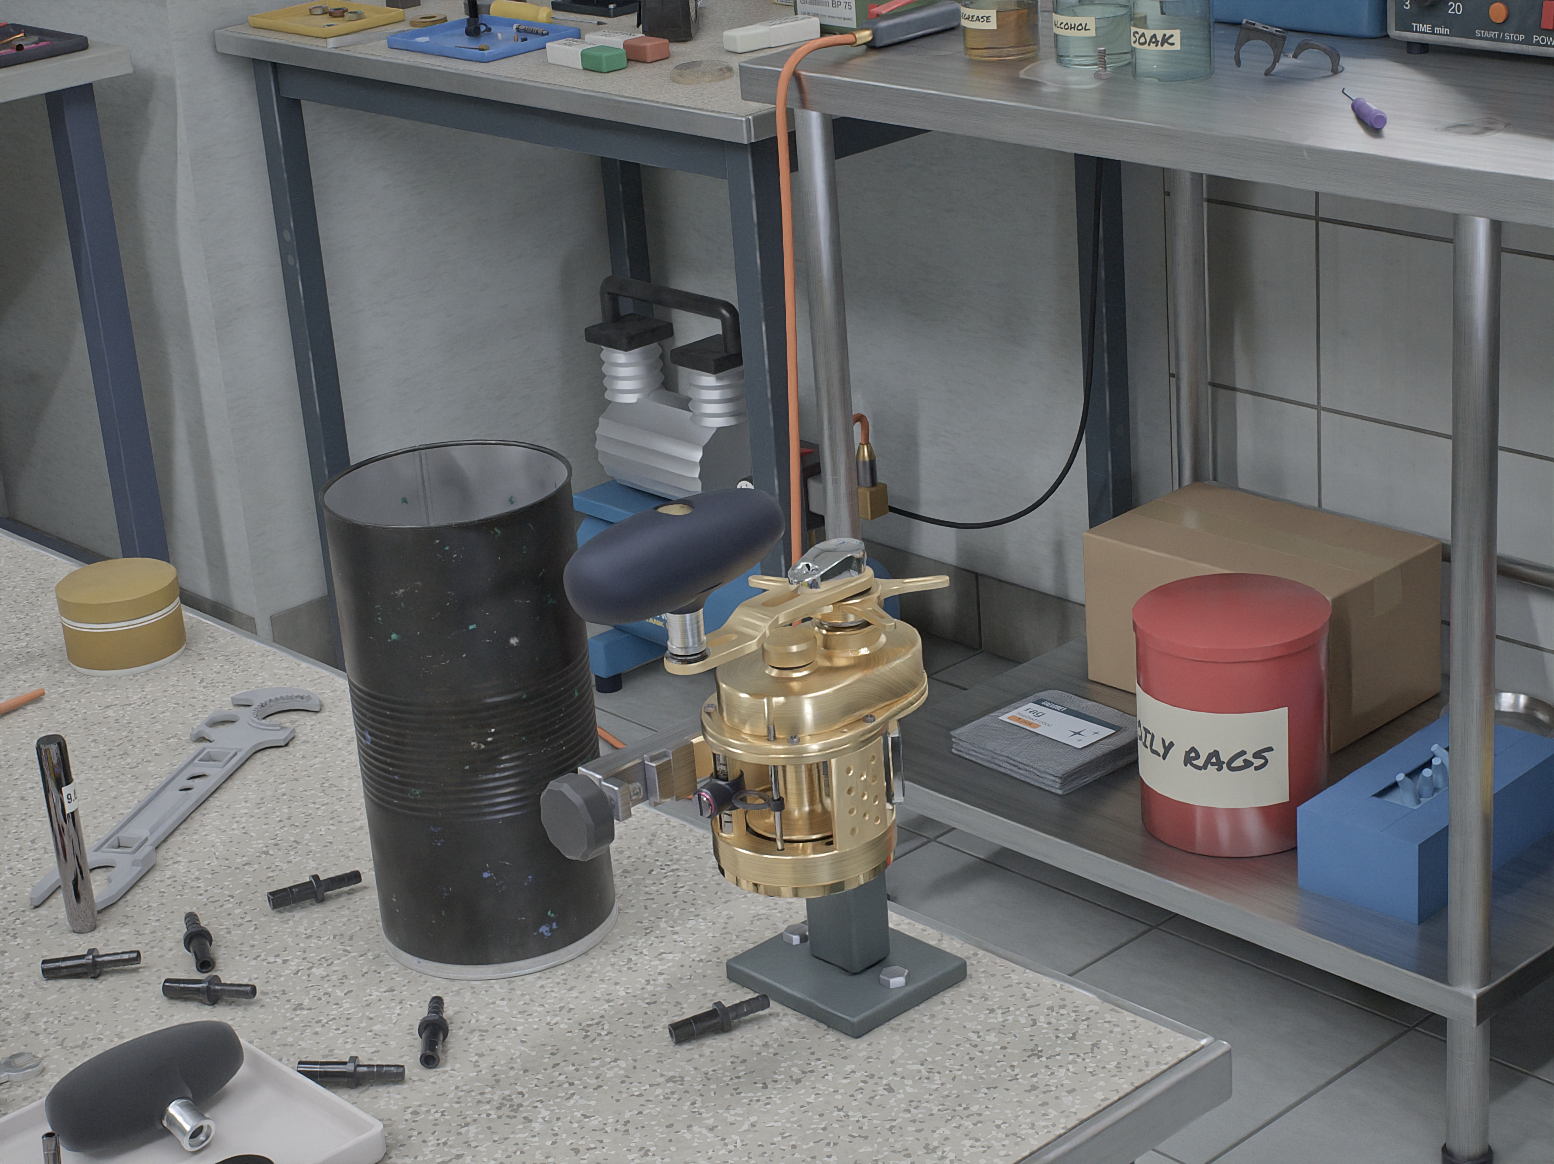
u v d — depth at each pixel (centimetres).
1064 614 339.4
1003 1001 116.2
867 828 105.6
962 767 280.6
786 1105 110.2
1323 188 217.0
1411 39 241.0
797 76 255.3
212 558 356.0
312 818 136.5
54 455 378.7
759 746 103.6
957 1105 109.3
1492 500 220.4
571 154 369.0
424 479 123.2
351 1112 109.7
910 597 358.4
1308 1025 266.7
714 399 326.5
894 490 355.4
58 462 378.4
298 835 135.0
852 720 104.7
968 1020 115.0
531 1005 118.7
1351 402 299.4
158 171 337.5
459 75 296.6
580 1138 109.2
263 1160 107.9
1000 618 347.6
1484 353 215.8
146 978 123.3
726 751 104.6
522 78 290.5
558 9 322.9
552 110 292.9
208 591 359.3
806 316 357.5
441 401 363.6
